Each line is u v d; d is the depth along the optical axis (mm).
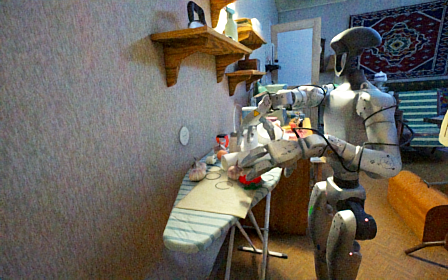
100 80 598
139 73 742
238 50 1215
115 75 646
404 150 3347
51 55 482
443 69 4381
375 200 2103
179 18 978
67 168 517
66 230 519
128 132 699
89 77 567
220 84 1493
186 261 1078
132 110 714
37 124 459
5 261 419
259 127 1135
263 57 3176
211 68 1338
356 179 827
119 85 661
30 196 450
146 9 770
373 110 616
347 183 826
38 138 461
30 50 447
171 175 939
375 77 2698
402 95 3067
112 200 643
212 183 727
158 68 840
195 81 1138
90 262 580
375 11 4483
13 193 425
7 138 415
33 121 452
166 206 907
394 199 1944
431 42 4338
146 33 772
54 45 488
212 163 871
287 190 1648
